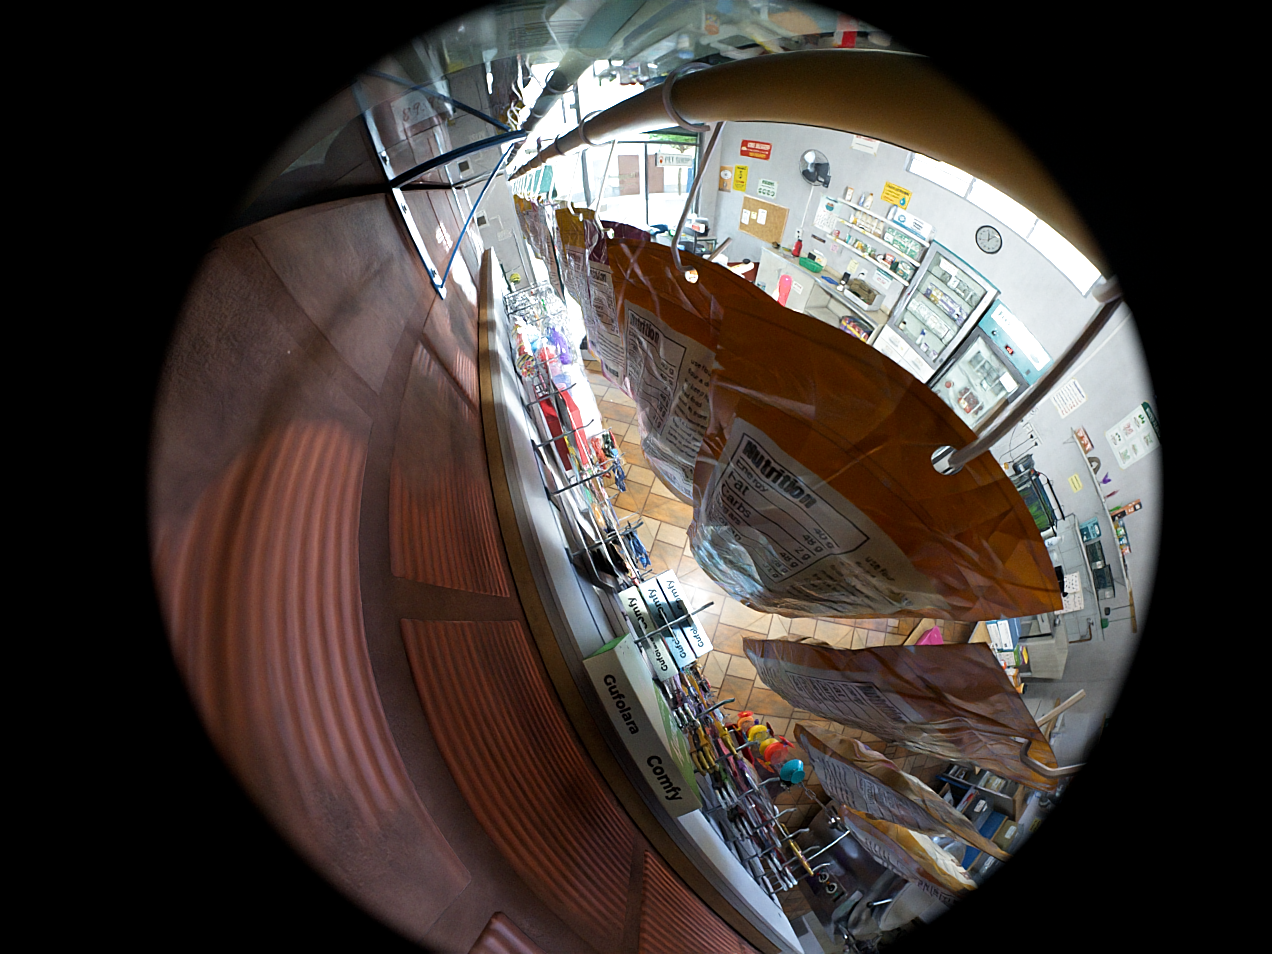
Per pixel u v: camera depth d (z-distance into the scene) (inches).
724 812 11.06
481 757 3.04
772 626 60.90
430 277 8.35
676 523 72.93
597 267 7.80
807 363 2.27
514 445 11.78
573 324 113.94
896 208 36.72
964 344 38.26
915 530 2.51
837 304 89.21
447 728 2.85
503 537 9.91
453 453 8.30
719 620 62.15
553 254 13.60
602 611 15.22
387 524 4.05
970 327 36.79
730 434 4.21
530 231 18.35
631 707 6.44
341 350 3.07
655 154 73.81
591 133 2.99
